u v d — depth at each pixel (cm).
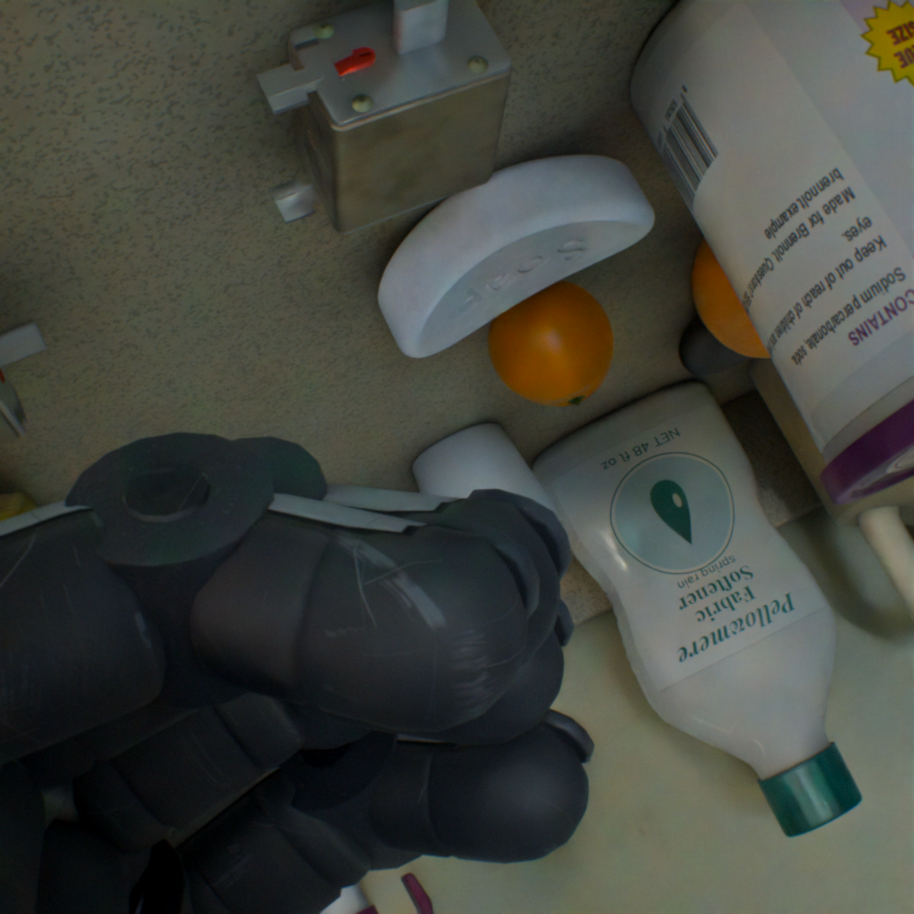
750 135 30.9
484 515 11.6
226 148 29.3
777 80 30.2
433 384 52.4
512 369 44.9
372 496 12.2
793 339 31.6
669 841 75.6
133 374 38.3
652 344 61.9
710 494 68.8
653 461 69.3
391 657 9.0
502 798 14.4
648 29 33.0
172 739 13.7
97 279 32.1
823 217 29.6
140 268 32.6
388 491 12.5
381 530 9.6
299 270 37.1
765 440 82.0
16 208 27.5
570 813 14.6
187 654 9.8
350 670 9.1
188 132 28.0
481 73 26.2
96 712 9.4
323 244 36.3
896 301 28.5
